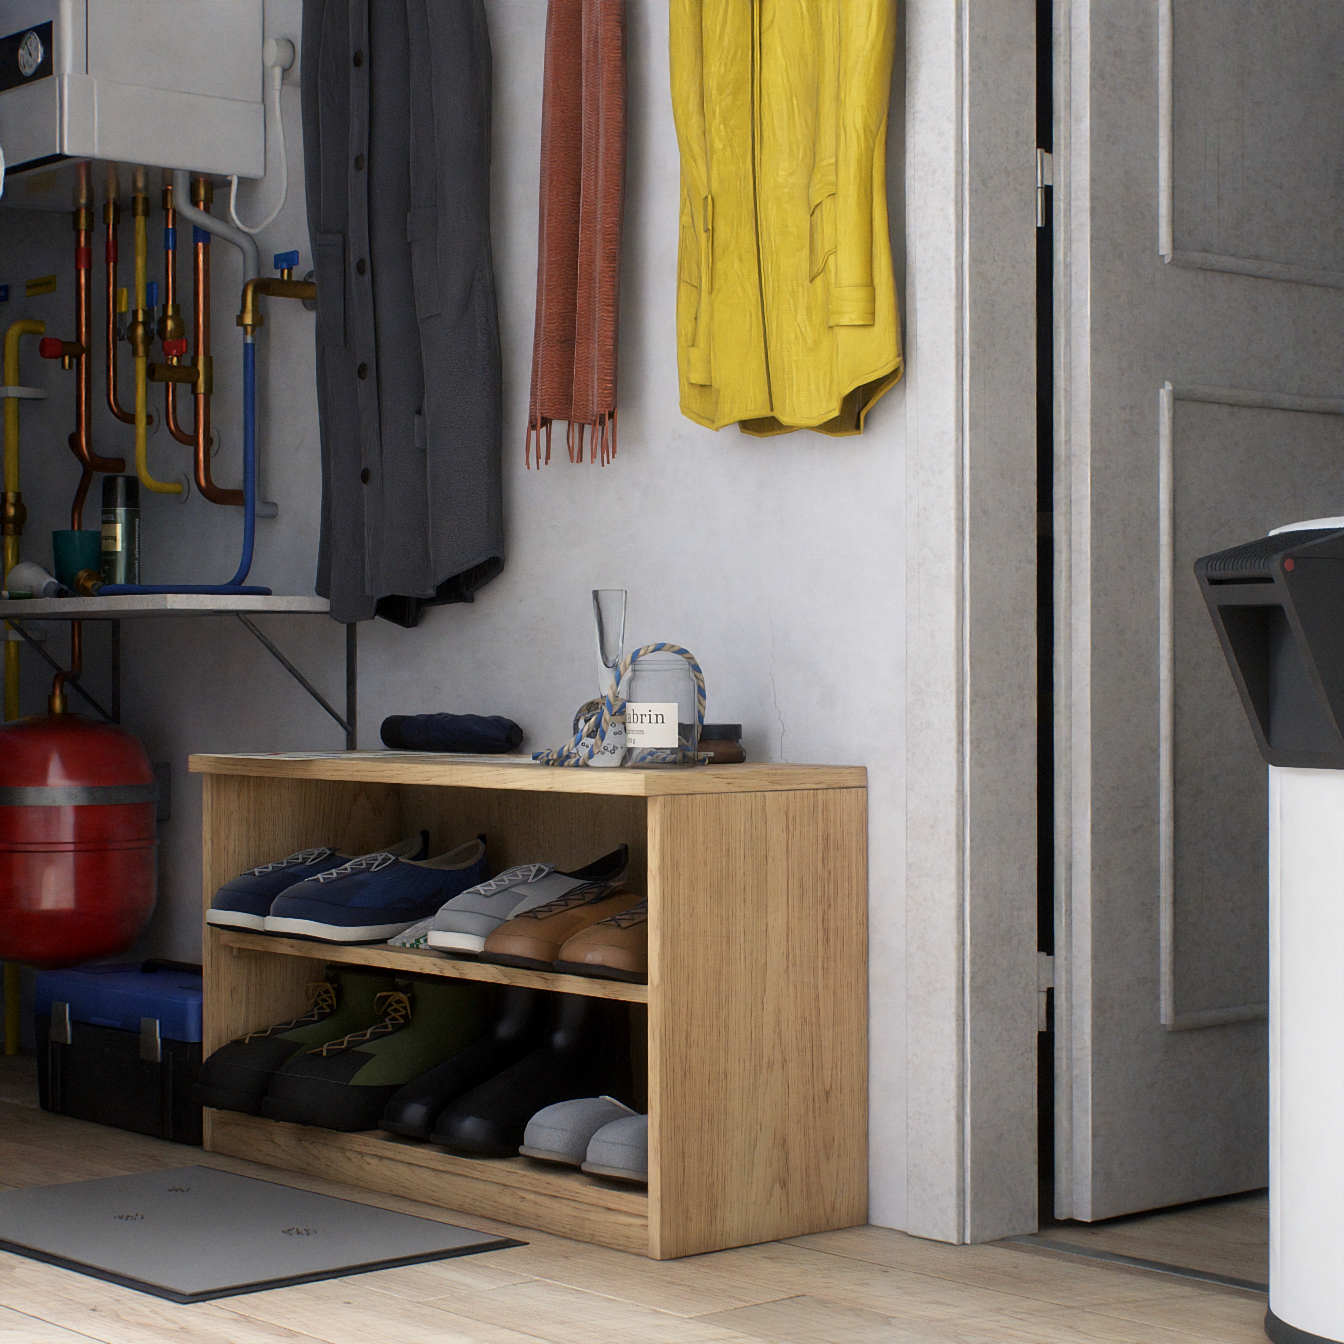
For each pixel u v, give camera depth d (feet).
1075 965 9.625
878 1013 9.651
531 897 10.039
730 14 9.828
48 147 11.999
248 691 12.658
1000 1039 9.426
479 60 11.000
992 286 9.408
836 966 9.584
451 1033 10.804
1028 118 9.522
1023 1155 9.496
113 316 13.128
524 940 9.484
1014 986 9.470
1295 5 10.330
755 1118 9.348
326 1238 9.356
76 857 12.487
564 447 10.947
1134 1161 9.725
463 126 10.942
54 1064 12.097
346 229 11.530
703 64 9.898
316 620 12.246
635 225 10.624
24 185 12.685
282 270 12.133
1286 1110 7.926
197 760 11.087
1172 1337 8.050
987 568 9.390
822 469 9.859
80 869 12.493
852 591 9.746
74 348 13.276
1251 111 10.160
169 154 12.221
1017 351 9.485
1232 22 10.089
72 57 11.927
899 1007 9.575
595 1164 9.294
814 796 9.521
